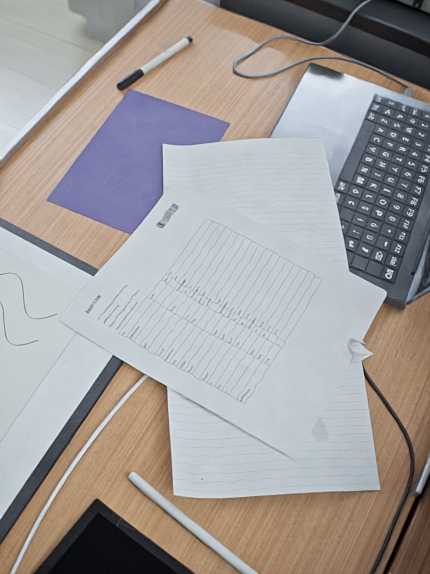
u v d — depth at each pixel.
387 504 0.601
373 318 0.690
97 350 0.662
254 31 0.938
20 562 0.560
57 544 0.565
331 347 0.680
